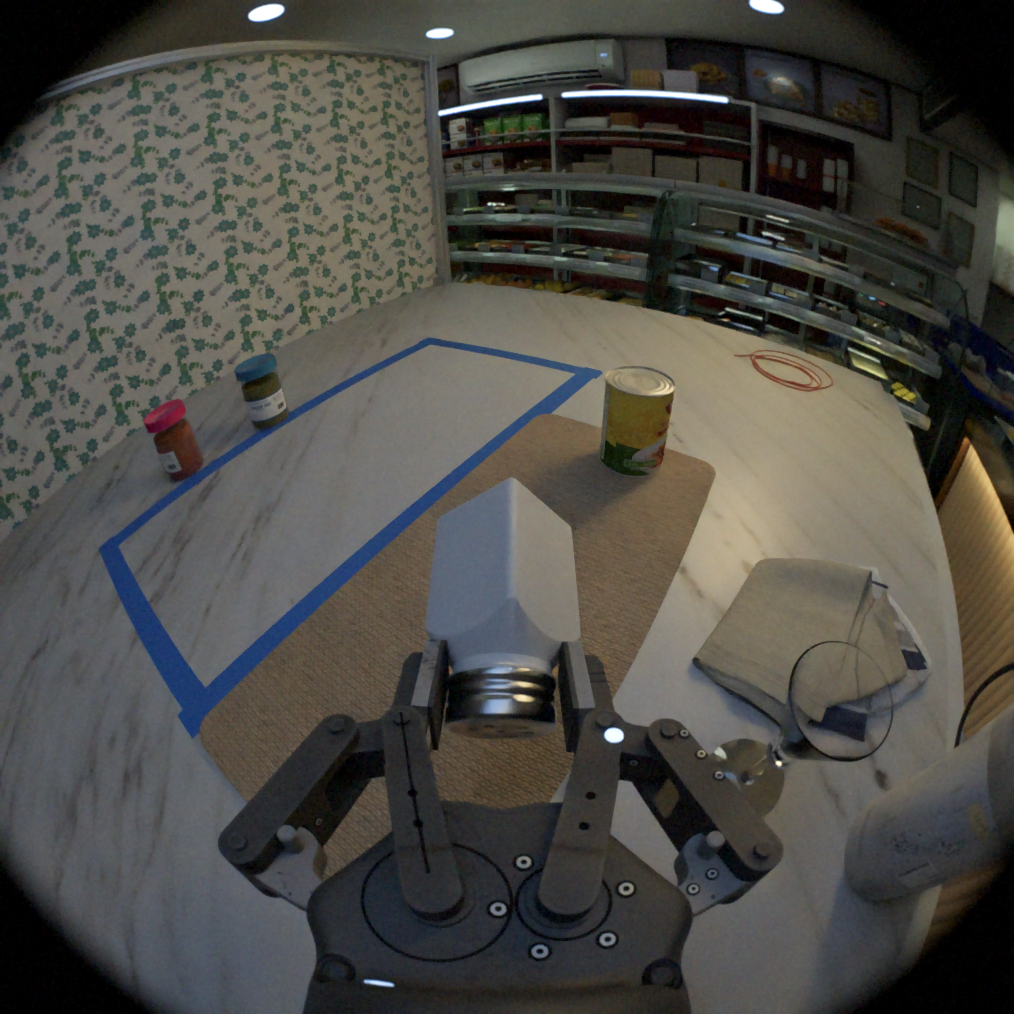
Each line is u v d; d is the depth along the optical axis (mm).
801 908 147
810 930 130
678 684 301
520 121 2456
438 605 171
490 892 68
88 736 238
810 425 585
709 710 281
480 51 2262
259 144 633
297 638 340
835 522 419
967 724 509
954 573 845
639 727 119
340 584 392
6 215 241
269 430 627
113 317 560
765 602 334
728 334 901
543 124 2414
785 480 481
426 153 1020
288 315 928
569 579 185
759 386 685
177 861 179
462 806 92
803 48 1114
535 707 137
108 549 432
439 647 152
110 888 136
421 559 407
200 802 222
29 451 477
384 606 367
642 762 110
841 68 1102
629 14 1383
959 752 116
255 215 729
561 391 662
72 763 211
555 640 157
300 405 684
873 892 124
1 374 373
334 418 637
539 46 2012
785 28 961
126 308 578
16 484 462
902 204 1517
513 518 171
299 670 317
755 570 365
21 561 410
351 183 888
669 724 112
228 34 983
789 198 2071
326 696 300
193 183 565
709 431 568
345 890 65
